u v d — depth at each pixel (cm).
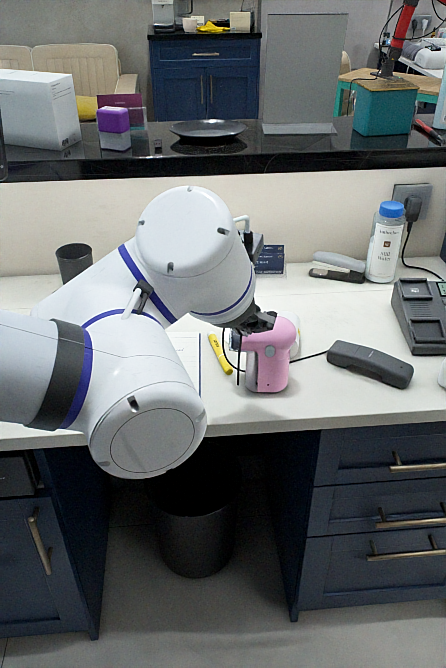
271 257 126.9
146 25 376.9
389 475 105.0
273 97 113.0
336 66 108.6
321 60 107.7
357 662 132.7
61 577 115.2
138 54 386.8
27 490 98.4
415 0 273.4
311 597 128.9
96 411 43.2
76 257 124.9
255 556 155.2
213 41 346.1
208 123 114.8
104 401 43.1
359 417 93.2
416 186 123.8
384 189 125.9
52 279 129.3
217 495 159.2
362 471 103.5
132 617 141.6
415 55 337.5
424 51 321.6
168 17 350.1
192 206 54.5
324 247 133.4
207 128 114.4
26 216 122.2
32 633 127.4
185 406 44.1
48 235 125.3
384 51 376.7
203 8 373.9
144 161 102.2
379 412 93.2
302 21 102.5
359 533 115.5
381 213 119.5
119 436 43.3
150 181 120.1
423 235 133.8
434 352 104.7
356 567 124.2
